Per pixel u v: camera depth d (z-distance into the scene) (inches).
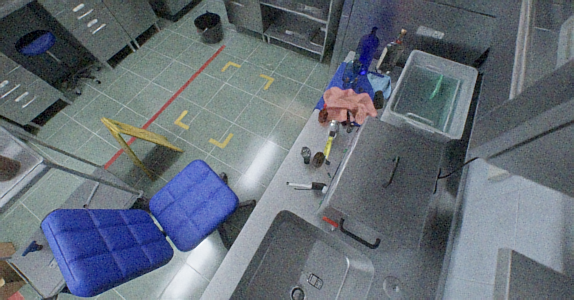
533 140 7.73
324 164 35.70
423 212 21.48
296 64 95.29
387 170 23.64
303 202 33.01
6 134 41.94
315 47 90.35
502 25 12.62
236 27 104.93
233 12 95.06
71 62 99.94
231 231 64.55
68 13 76.13
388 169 23.69
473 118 34.09
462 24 34.52
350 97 40.33
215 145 78.36
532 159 8.33
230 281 28.69
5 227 68.22
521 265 10.45
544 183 8.94
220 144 78.42
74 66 101.42
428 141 25.02
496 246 20.58
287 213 34.76
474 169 29.08
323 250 39.24
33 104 78.58
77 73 91.47
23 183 38.35
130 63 100.58
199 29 96.36
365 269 31.12
